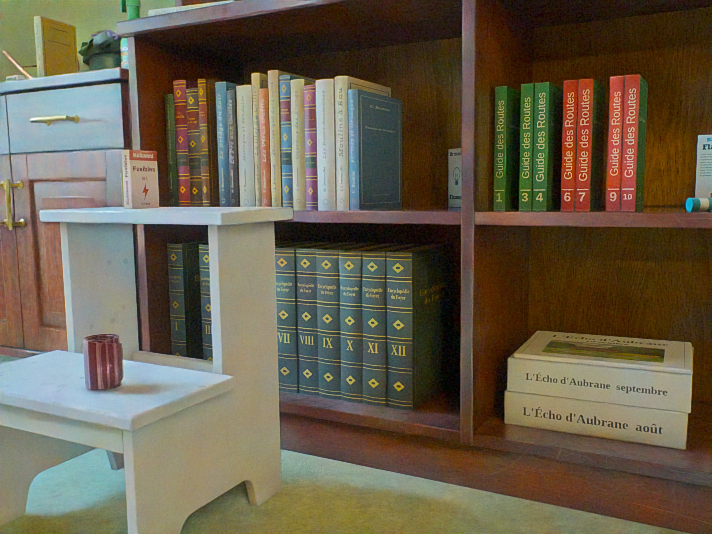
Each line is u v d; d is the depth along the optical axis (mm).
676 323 1339
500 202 1193
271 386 1172
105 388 977
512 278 1348
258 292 1126
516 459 1167
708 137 1062
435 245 1436
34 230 1723
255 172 1411
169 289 1544
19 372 1079
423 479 1253
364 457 1311
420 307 1302
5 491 1105
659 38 1298
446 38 1489
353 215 1235
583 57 1366
